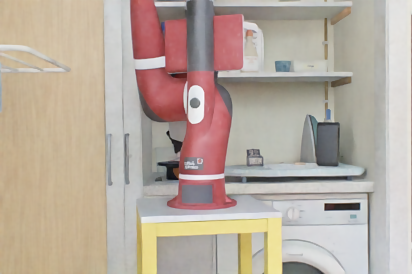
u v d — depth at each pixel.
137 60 1.685
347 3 2.329
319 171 2.061
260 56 2.468
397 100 1.904
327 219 2.098
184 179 1.570
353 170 2.070
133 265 1.964
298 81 2.603
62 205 1.891
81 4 1.879
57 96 1.882
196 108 1.566
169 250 2.048
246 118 2.624
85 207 1.894
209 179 1.558
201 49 1.568
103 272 1.901
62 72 1.881
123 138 1.933
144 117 2.140
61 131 1.885
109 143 1.877
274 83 2.625
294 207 2.079
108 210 1.927
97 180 1.894
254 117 2.625
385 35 1.916
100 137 1.891
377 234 2.019
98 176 1.893
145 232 1.406
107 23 1.913
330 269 1.970
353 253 2.109
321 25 2.628
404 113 1.906
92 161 1.892
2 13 1.870
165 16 2.514
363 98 2.197
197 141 1.556
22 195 1.885
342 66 2.485
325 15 2.530
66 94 1.883
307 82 2.631
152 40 1.660
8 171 1.881
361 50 2.215
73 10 1.878
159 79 1.688
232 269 2.092
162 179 2.245
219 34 1.599
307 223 2.095
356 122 2.291
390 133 1.906
